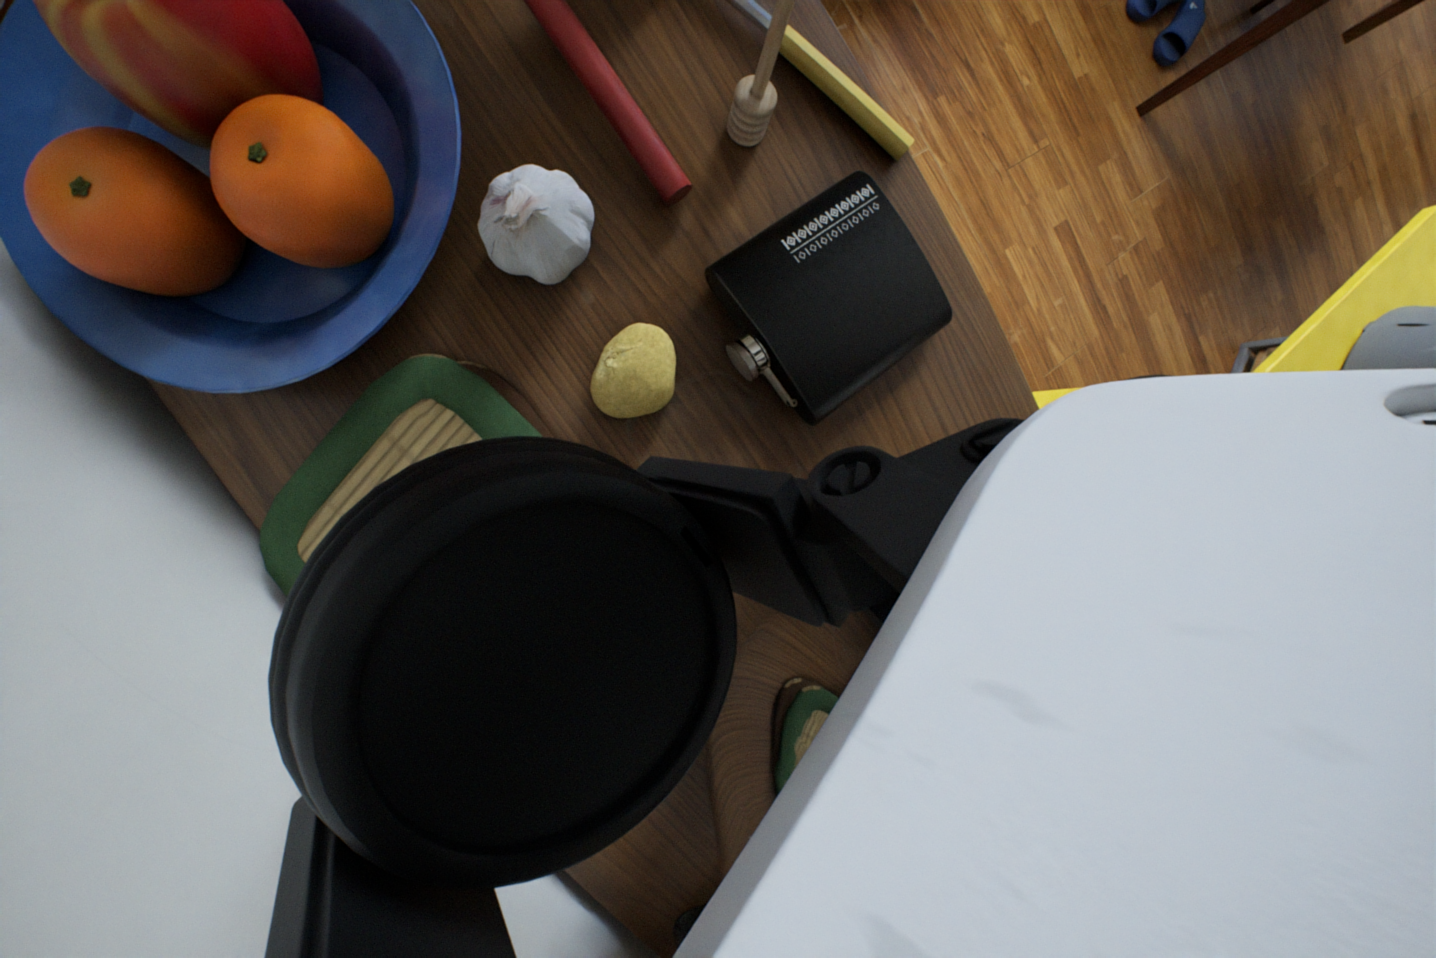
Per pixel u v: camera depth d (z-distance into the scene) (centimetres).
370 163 15.6
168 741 13.2
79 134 12.6
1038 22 106.3
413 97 16.5
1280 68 118.8
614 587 5.9
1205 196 119.9
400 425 19.4
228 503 20.5
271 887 13.3
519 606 5.2
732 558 7.8
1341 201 128.2
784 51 19.6
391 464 19.5
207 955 11.0
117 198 12.9
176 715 13.9
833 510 5.5
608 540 5.9
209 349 16.5
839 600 6.7
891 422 23.5
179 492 18.4
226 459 19.2
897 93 103.6
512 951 5.3
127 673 13.2
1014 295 114.4
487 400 19.8
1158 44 109.6
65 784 10.5
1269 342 120.4
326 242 15.3
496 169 19.4
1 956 8.1
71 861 9.9
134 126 16.2
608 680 5.9
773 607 8.2
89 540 14.2
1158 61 111.5
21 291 16.1
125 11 11.0
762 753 14.0
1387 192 131.0
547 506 5.4
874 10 100.3
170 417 19.8
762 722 15.0
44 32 13.9
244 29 12.8
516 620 5.2
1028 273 114.3
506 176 16.5
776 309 19.6
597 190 20.2
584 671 5.7
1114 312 119.6
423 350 20.0
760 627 19.7
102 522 14.9
